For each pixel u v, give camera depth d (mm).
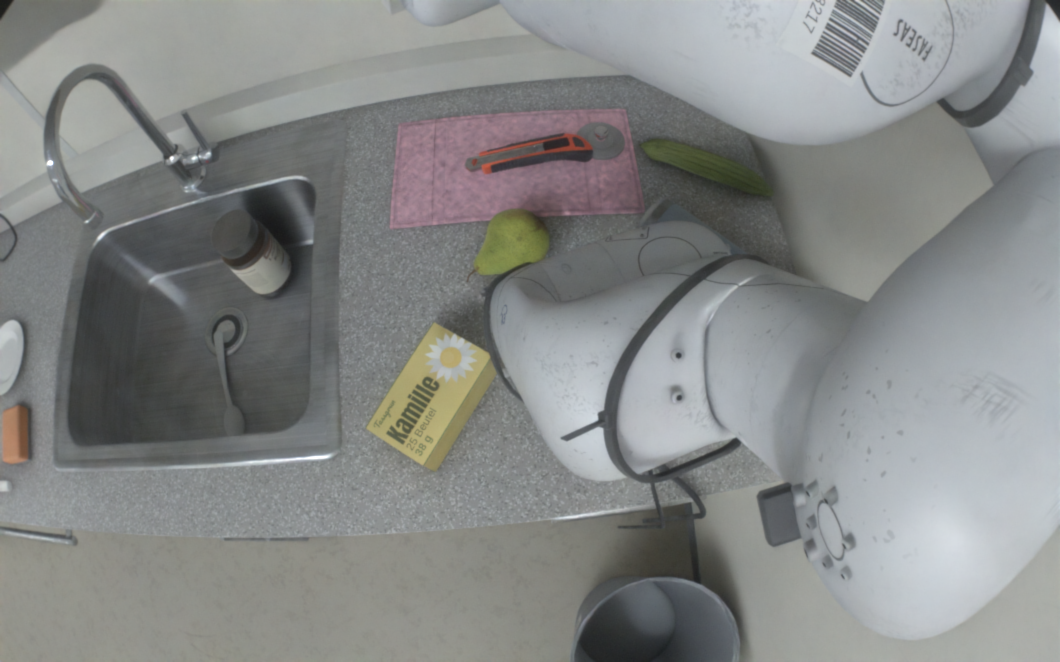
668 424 253
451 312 687
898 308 102
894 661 484
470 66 750
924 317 93
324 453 637
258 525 616
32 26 429
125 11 506
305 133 777
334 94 756
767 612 910
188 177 733
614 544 1466
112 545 1459
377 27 695
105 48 551
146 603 1406
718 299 254
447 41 748
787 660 805
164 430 824
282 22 639
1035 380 72
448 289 696
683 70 114
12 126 589
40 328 705
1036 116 104
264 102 734
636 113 772
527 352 277
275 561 1460
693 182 735
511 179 736
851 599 108
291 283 893
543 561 1457
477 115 771
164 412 833
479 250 710
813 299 212
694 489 620
